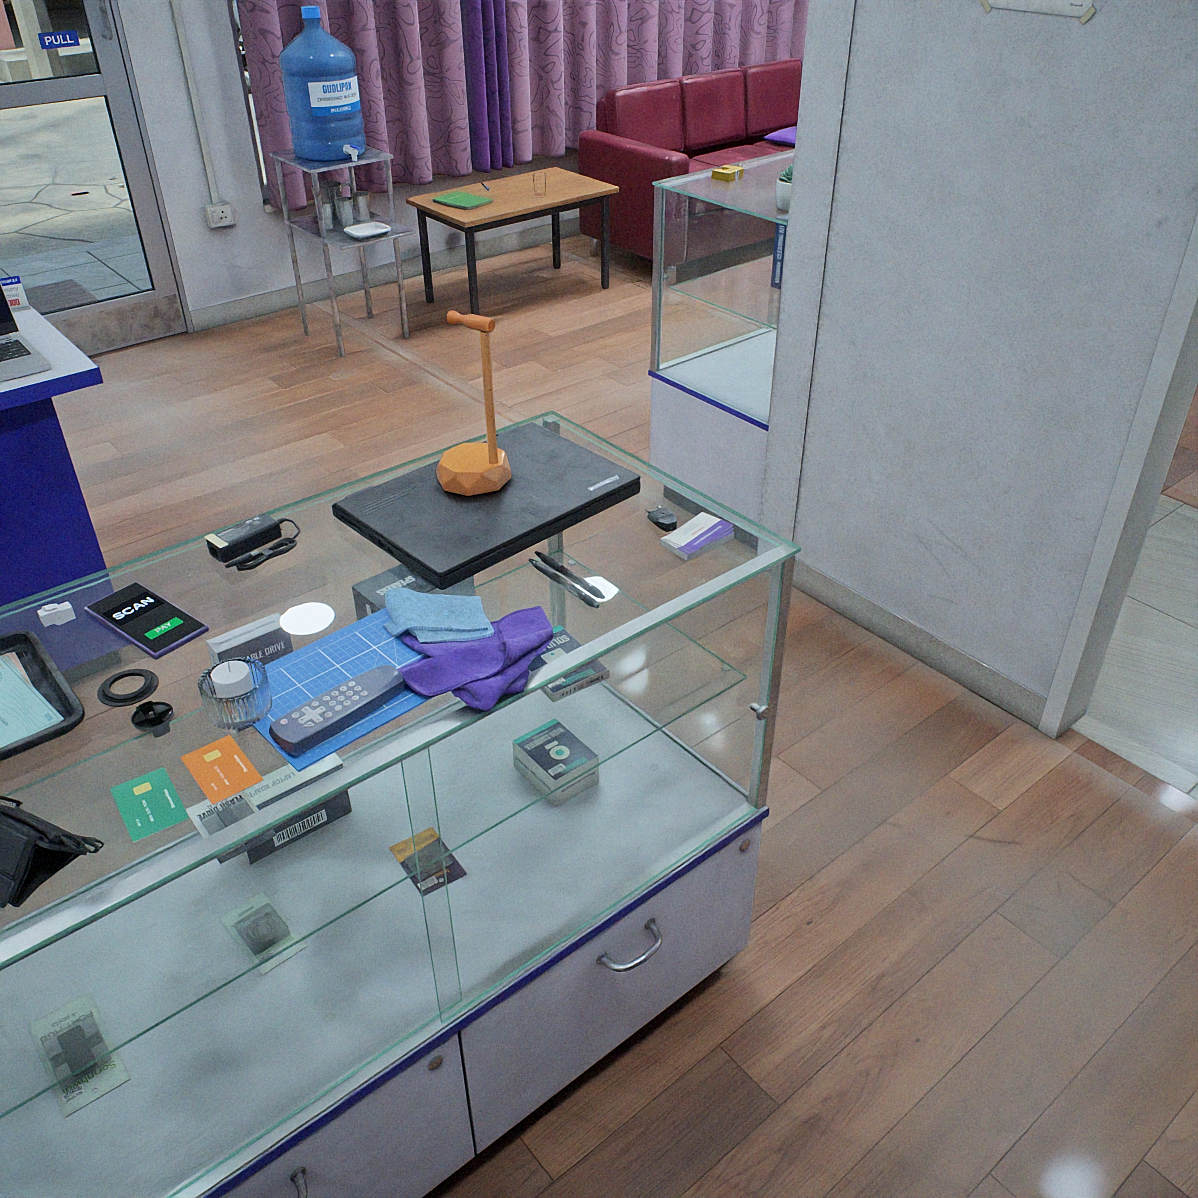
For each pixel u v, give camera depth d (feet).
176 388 13.292
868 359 8.134
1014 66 6.455
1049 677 7.932
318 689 3.939
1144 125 6.015
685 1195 5.395
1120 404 6.729
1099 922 6.733
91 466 11.656
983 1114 5.728
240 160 14.170
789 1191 5.409
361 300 15.773
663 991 5.854
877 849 7.222
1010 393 7.302
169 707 3.803
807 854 7.190
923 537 8.366
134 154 13.354
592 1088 5.856
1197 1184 5.427
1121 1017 6.193
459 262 17.020
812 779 7.759
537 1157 5.552
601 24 16.410
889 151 7.329
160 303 14.364
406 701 3.883
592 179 15.621
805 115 7.740
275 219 14.823
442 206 14.522
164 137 13.452
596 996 5.381
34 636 4.117
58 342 7.698
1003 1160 5.529
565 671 4.050
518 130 16.018
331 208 13.381
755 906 6.843
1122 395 6.697
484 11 14.850
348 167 14.022
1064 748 8.010
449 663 3.907
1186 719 8.266
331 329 14.854
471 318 4.554
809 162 7.866
